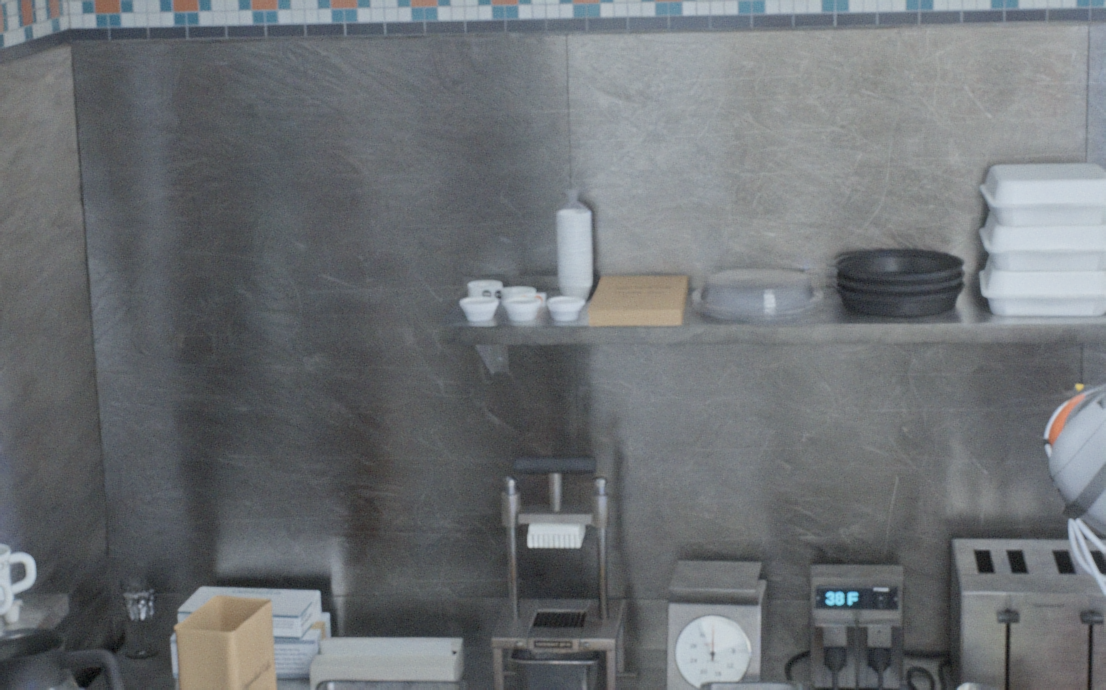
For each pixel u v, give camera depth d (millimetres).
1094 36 4083
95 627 4438
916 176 4175
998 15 4095
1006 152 4146
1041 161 4142
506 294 4154
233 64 4280
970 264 4198
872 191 4190
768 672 4288
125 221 4371
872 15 4121
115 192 4361
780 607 4377
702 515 4362
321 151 4296
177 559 4509
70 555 4292
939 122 4149
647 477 4359
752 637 4135
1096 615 3908
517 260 4297
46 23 4172
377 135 4277
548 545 4119
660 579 4400
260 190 4327
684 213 4240
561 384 4339
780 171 4202
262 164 4315
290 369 4397
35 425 4104
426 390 4373
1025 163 4146
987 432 4262
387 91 4256
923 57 4127
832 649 4158
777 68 4162
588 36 4190
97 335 4428
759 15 4145
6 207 3963
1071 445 3110
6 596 3398
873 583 4174
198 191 4341
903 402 4269
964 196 4172
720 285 4257
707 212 4235
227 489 4465
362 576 4471
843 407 4284
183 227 4360
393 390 4381
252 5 4252
